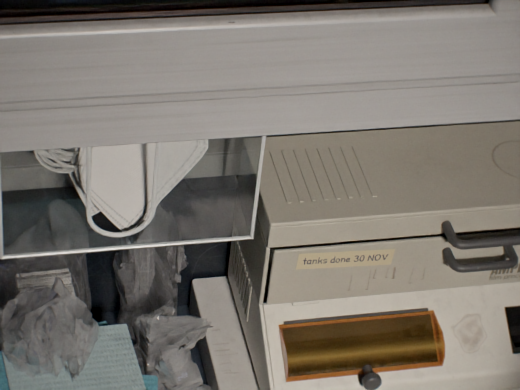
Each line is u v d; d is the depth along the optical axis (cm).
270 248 126.3
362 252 123.8
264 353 125.4
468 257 127.2
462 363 128.2
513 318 132.0
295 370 127.7
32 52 81.8
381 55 87.5
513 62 90.2
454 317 129.3
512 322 132.3
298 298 126.1
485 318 129.9
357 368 129.1
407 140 129.8
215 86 86.4
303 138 128.6
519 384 130.5
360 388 125.9
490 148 130.0
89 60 83.1
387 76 88.7
